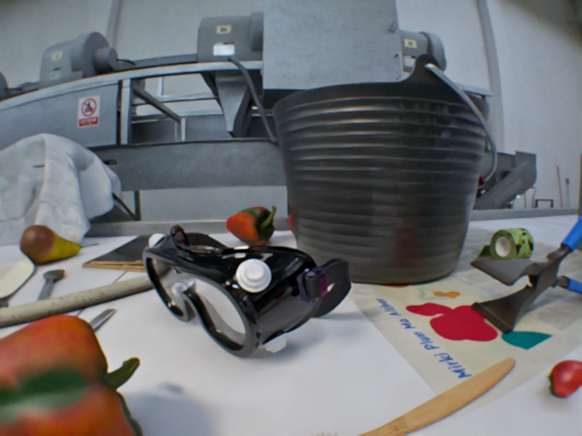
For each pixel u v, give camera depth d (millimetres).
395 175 268
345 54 842
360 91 253
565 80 3866
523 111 3843
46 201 452
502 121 3591
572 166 4159
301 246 384
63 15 2848
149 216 3499
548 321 186
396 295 287
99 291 253
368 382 156
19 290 256
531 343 162
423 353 180
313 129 297
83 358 76
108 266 364
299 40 820
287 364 179
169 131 2017
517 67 3712
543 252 398
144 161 1190
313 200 328
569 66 3834
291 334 219
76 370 72
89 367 76
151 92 3258
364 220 293
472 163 278
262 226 511
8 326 176
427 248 291
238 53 1206
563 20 3661
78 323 88
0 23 2618
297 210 367
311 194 328
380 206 282
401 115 249
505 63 3426
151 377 156
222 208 3587
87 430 61
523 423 95
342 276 199
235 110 1231
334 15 816
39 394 60
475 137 269
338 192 299
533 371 132
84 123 1078
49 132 1058
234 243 546
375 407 134
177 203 3516
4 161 488
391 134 256
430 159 259
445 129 251
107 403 72
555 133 3992
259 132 2092
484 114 272
